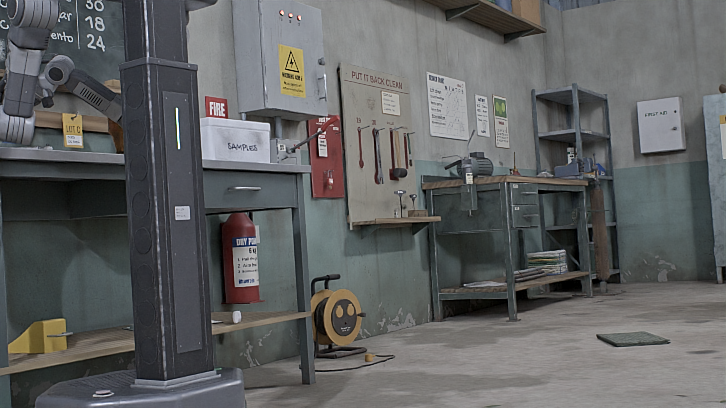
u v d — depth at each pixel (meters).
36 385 3.098
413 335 4.940
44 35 2.139
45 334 2.617
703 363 3.391
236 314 3.204
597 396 2.885
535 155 7.468
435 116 5.897
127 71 2.124
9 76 2.145
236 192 3.196
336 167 4.809
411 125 5.532
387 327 5.175
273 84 4.105
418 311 5.512
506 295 5.365
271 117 4.360
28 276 3.104
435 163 5.864
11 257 3.051
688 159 7.724
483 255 6.410
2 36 3.060
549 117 7.837
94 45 3.409
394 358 4.074
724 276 7.569
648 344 3.964
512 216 5.390
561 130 7.340
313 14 4.433
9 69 2.145
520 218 5.487
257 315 3.486
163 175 2.093
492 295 5.415
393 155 5.307
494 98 6.783
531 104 7.478
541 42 7.805
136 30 2.125
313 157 4.629
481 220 5.491
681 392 2.861
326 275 4.330
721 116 7.159
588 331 4.611
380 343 4.673
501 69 6.967
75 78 2.373
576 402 2.810
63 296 3.225
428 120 5.824
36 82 2.174
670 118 7.658
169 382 2.057
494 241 6.598
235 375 2.203
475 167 5.797
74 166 2.585
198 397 2.033
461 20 6.389
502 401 2.904
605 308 5.762
